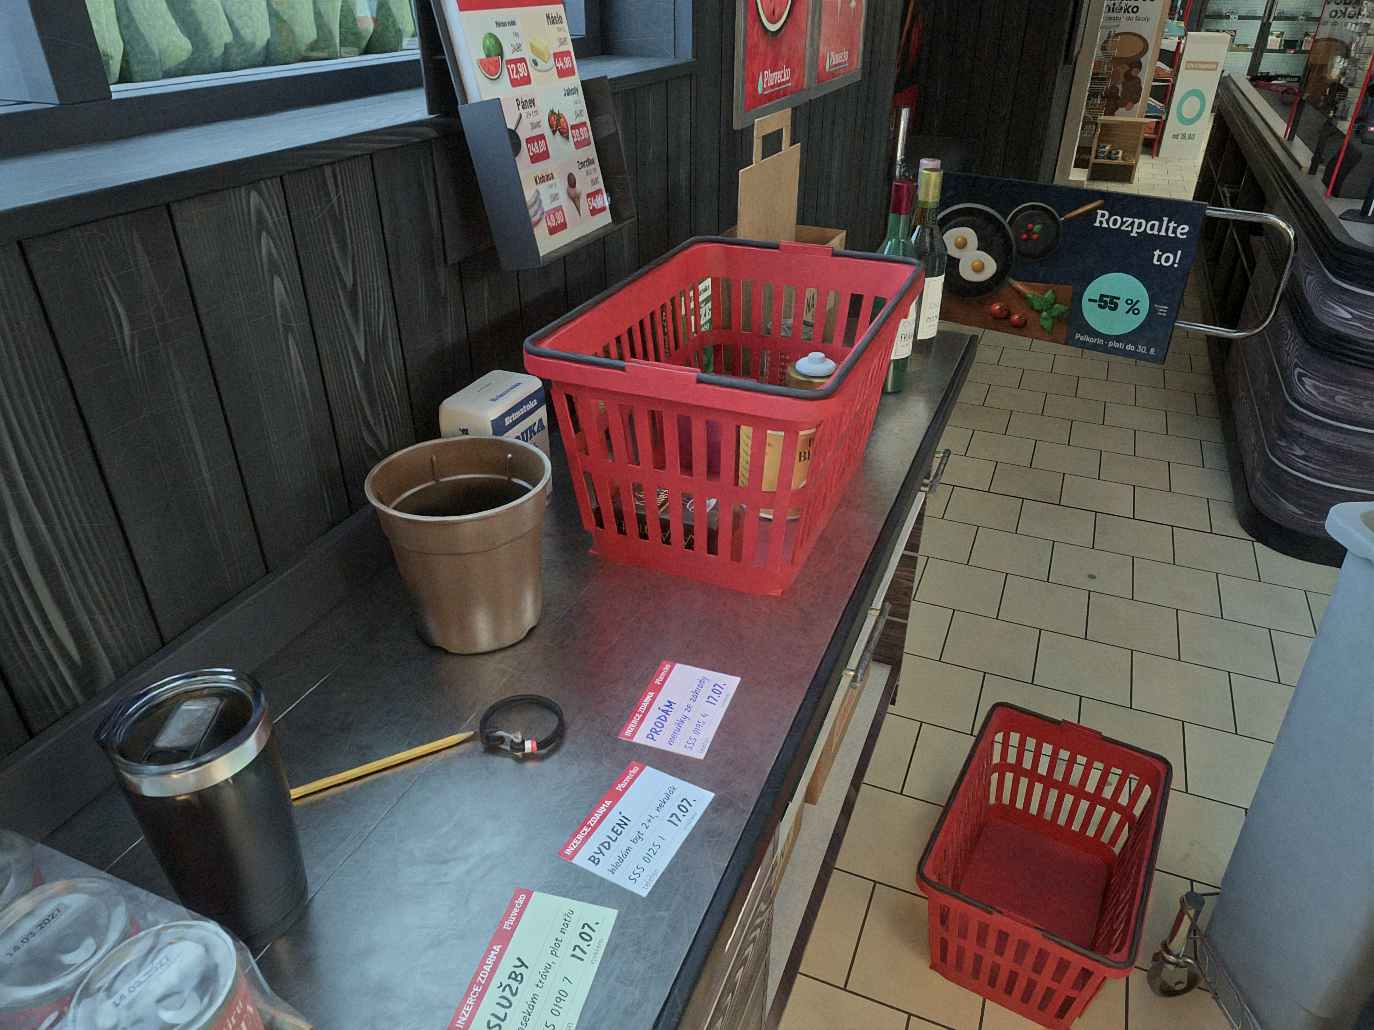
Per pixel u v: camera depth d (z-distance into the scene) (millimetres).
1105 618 2338
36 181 652
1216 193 5016
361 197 879
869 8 2446
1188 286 4742
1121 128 6920
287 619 873
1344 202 2679
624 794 724
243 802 549
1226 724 2015
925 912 1612
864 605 960
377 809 711
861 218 2846
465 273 1052
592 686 833
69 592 684
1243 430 2999
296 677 841
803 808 1604
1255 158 3891
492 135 921
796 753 766
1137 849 1506
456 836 690
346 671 848
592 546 1024
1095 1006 1469
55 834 689
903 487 1150
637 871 663
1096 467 3037
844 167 2534
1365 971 1125
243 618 822
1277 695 2096
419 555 807
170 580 765
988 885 1655
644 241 1468
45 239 619
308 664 857
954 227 2994
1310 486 2495
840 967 1523
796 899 1508
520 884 654
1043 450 3140
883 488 1149
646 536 1005
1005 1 4682
